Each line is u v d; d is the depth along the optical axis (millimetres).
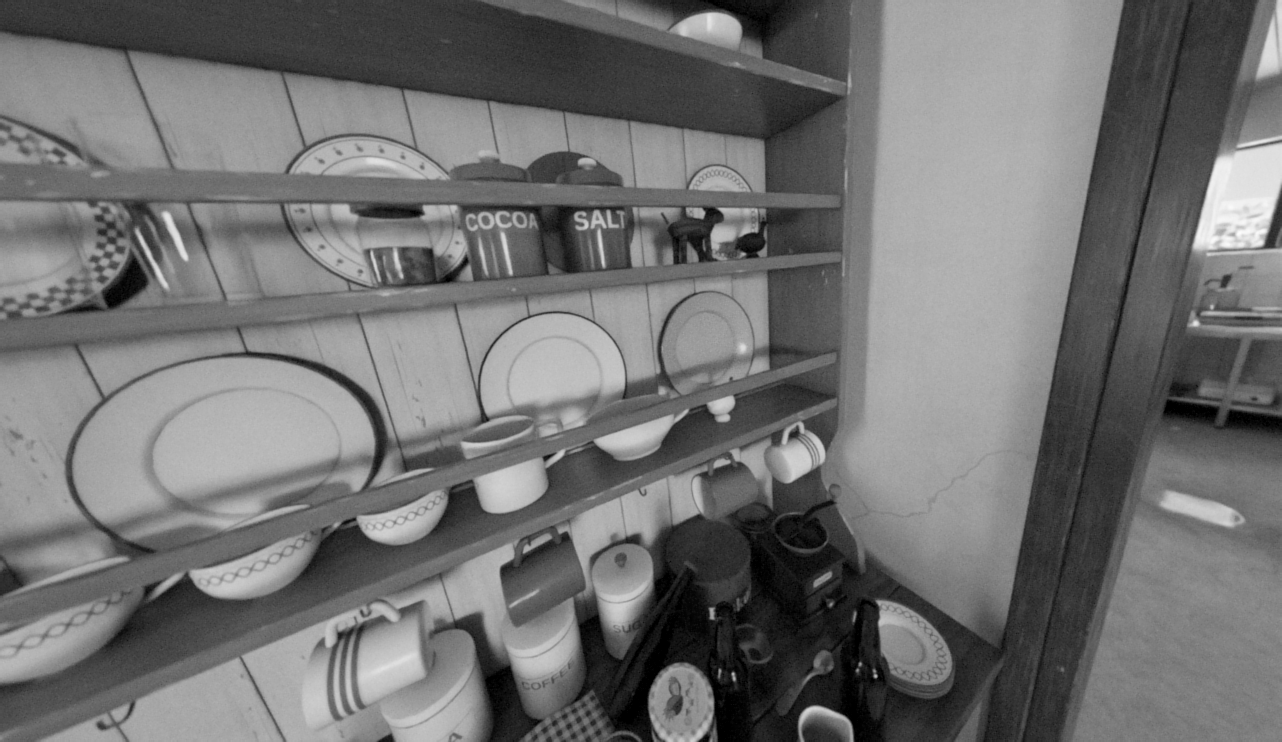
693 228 527
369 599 345
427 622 411
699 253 572
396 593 517
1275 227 2564
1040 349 502
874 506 789
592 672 604
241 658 442
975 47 498
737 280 748
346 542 409
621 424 460
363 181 295
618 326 626
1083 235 437
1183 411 2895
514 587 422
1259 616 1354
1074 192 446
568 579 444
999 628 620
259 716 460
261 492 414
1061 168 451
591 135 549
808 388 755
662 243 643
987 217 523
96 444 342
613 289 610
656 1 565
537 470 454
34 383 332
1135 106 387
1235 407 2524
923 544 709
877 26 597
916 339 643
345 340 441
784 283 754
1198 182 368
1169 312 400
